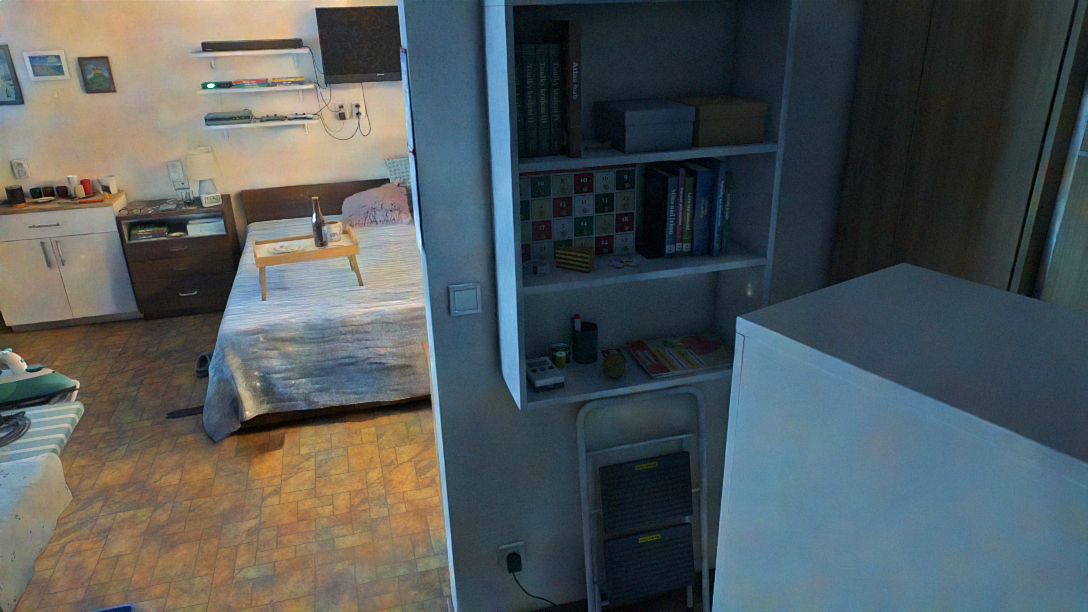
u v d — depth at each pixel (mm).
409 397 3574
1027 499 860
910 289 1283
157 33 4535
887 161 1862
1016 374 986
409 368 3510
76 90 4527
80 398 3841
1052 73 1411
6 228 4384
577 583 2348
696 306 2085
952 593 973
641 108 1633
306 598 2489
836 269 2112
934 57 1678
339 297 3666
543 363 1897
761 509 1248
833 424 1077
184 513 2931
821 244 2125
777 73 1672
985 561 923
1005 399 926
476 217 1812
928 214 1754
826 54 1910
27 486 1581
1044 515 848
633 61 1776
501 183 1657
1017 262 1530
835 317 1178
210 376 3314
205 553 2710
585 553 2167
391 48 4821
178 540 2781
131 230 4572
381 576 2577
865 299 1245
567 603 2359
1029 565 876
